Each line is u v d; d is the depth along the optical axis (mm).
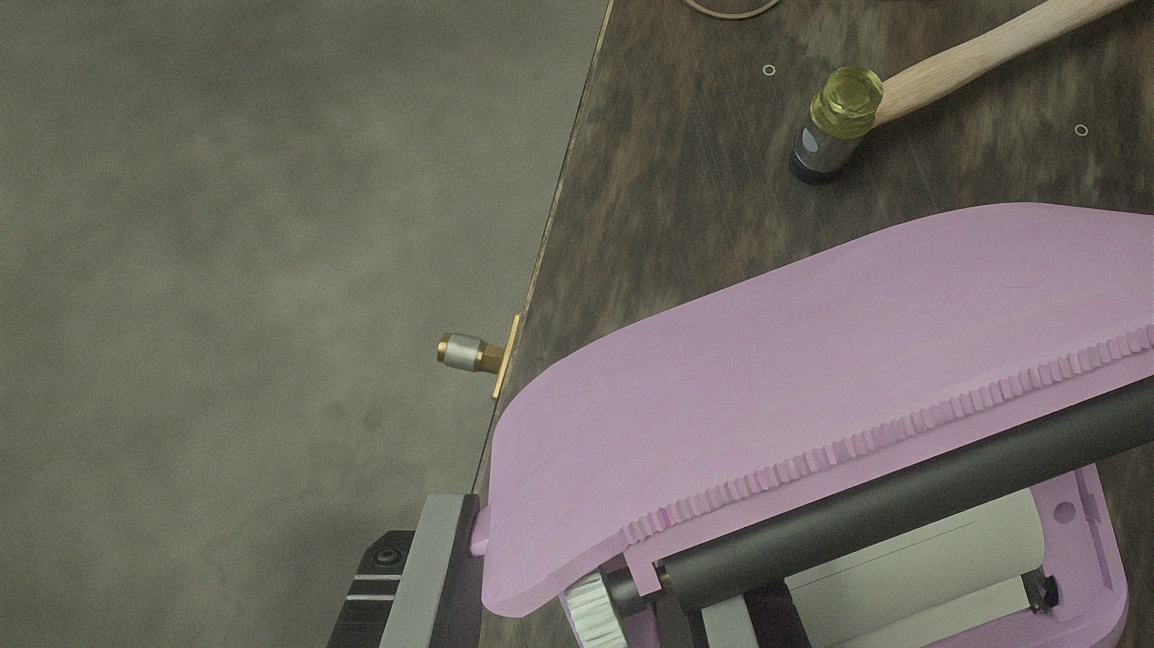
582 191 550
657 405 105
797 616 100
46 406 1446
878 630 187
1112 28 585
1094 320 90
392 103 1617
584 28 1664
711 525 90
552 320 524
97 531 1385
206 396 1450
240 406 1445
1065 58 578
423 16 1674
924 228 135
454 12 1676
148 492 1403
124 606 1350
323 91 1625
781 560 92
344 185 1566
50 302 1501
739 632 91
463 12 1676
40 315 1494
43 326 1488
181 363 1468
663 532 89
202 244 1533
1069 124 563
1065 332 90
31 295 1506
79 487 1406
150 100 1621
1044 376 88
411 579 100
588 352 142
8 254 1529
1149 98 568
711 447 93
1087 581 181
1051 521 177
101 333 1484
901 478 93
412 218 1546
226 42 1658
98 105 1618
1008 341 92
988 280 103
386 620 99
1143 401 92
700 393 103
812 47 581
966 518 166
